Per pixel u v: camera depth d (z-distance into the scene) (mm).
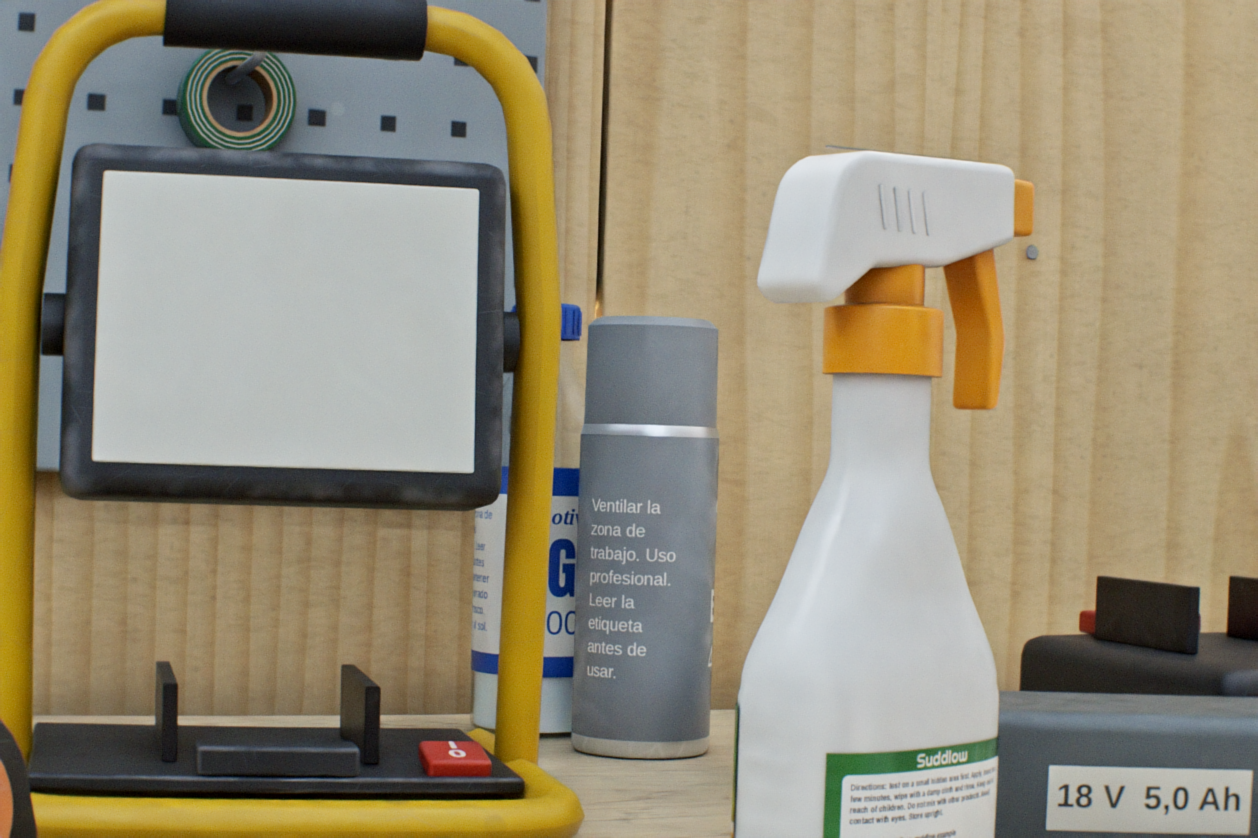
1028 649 1015
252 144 1050
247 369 777
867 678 555
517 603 840
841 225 559
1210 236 1330
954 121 1258
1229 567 1336
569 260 1167
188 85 1039
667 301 1188
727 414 1202
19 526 790
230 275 779
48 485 1061
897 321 573
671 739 976
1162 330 1315
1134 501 1307
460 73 1120
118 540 1075
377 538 1126
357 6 808
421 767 811
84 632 1068
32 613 801
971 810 578
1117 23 1303
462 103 1121
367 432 786
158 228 774
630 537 975
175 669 1086
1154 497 1313
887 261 573
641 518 974
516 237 832
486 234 805
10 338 781
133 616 1077
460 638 1144
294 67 1086
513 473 838
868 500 572
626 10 1179
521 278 831
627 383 978
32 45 1035
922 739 563
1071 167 1289
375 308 791
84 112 1046
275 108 1055
